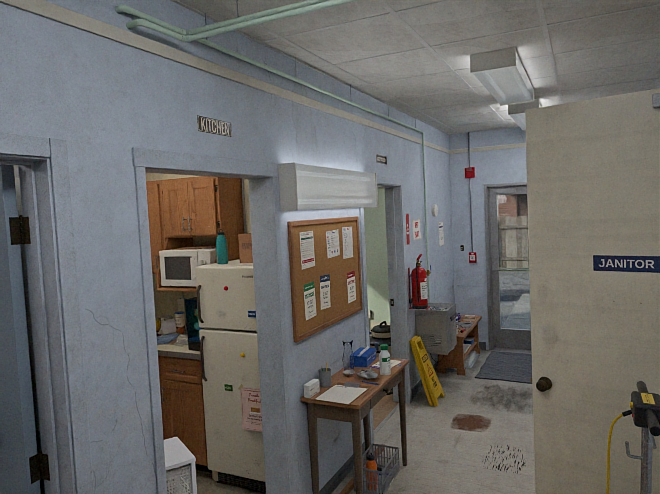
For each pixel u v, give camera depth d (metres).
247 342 3.333
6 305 1.701
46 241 1.670
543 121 2.446
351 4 2.293
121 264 1.901
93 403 1.783
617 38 2.967
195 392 3.652
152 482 2.017
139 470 1.960
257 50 2.727
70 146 1.721
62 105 1.697
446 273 6.355
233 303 3.359
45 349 1.695
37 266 1.682
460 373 5.655
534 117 2.470
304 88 3.182
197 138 2.289
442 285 6.166
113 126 1.880
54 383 1.704
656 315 2.211
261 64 2.685
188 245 4.248
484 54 3.109
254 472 3.384
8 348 1.713
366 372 3.475
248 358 3.338
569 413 2.469
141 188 1.978
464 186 6.567
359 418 2.956
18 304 1.707
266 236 2.863
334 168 3.332
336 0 1.817
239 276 3.322
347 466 3.638
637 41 3.036
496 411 4.625
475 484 3.435
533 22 2.636
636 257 2.239
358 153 3.930
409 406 4.839
